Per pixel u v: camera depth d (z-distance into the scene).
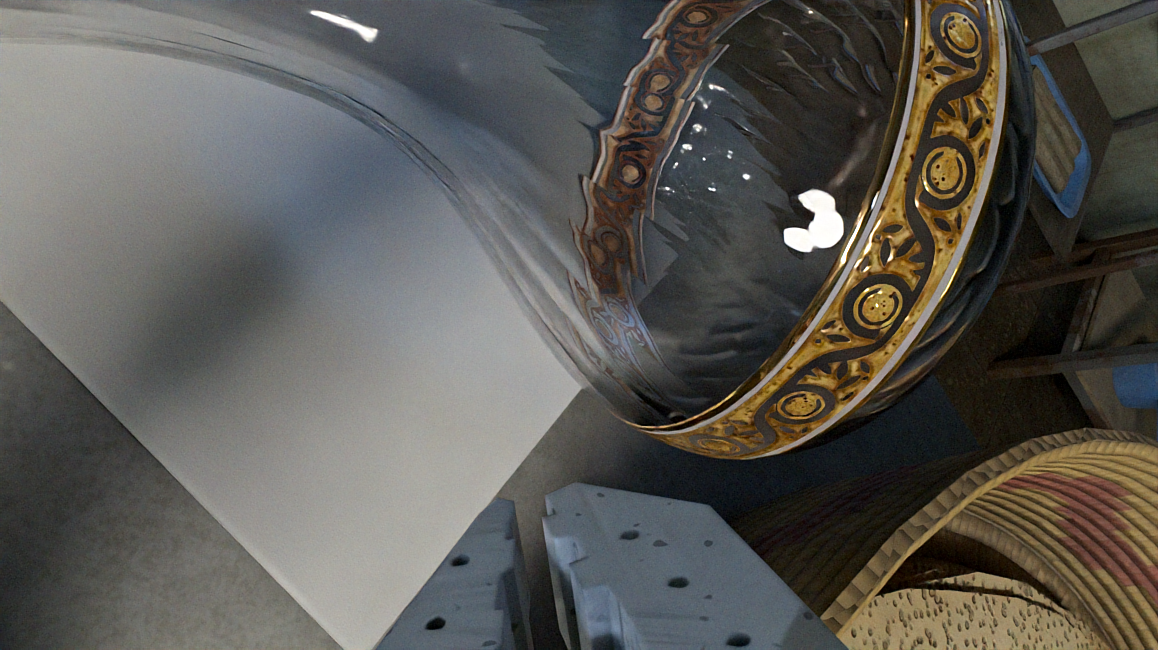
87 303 0.218
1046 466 0.341
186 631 0.222
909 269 0.191
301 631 0.239
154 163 0.232
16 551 0.203
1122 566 0.447
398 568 0.256
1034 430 2.251
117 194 0.226
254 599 0.233
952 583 0.367
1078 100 2.130
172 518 0.224
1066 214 1.933
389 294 0.268
